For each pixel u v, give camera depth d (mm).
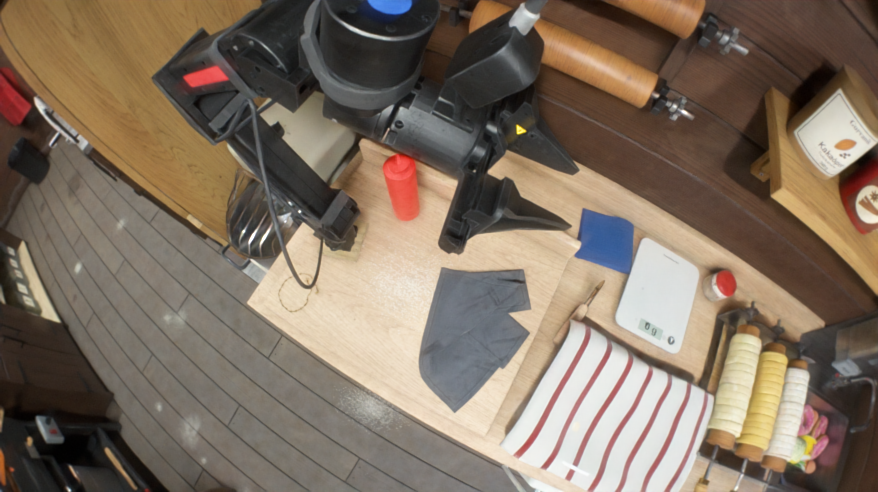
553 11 436
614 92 397
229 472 1233
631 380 552
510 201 214
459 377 593
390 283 653
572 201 747
